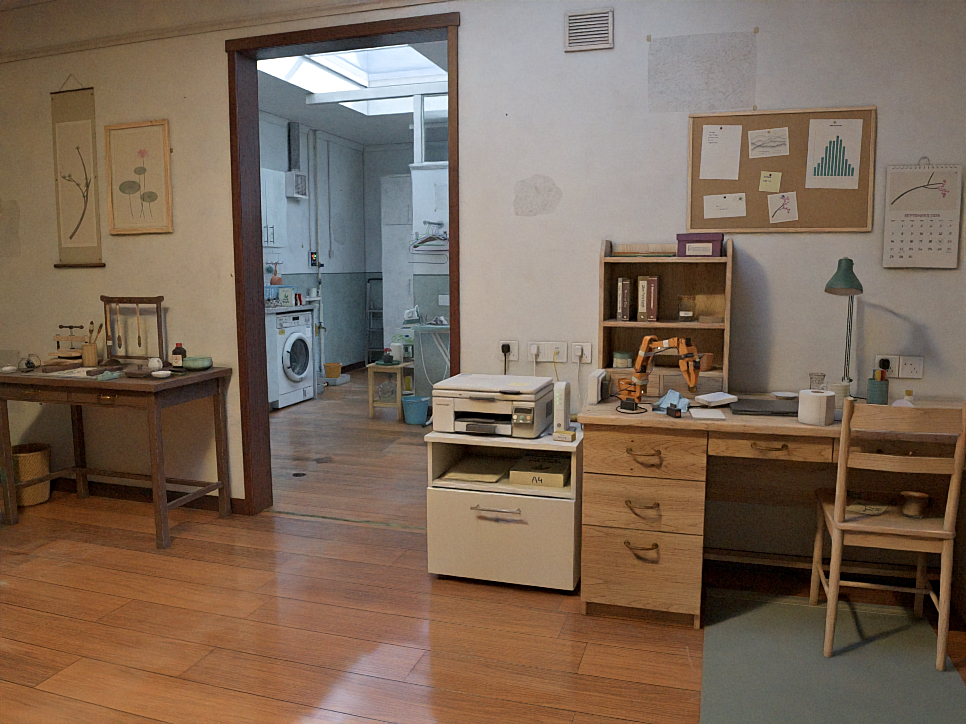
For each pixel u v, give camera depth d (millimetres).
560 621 2620
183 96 3595
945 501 2756
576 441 2789
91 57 3734
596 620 2626
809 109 2775
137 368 3667
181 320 3751
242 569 3074
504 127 3142
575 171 3076
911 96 2673
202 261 3672
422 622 2617
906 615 2603
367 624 2601
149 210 3719
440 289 6140
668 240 2998
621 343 3088
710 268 2947
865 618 2590
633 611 2632
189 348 3757
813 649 2386
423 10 3185
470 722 2028
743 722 2002
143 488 3948
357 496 4074
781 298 2895
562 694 2163
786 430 2339
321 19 3331
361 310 9261
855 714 2022
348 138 8560
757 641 2448
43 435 4135
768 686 2177
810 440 2349
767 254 2892
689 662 2332
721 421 2415
